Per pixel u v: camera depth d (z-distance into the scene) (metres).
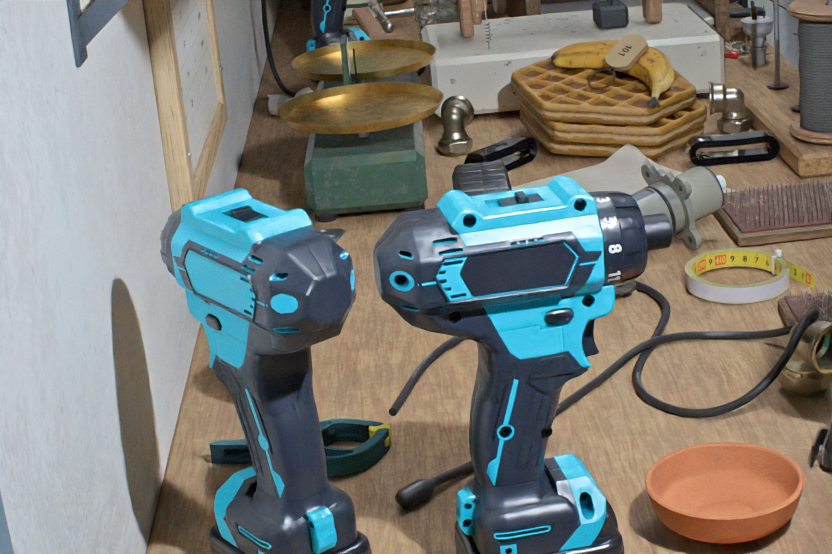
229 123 1.603
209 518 0.945
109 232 0.905
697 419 1.009
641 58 1.583
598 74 1.627
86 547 0.763
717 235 1.326
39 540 0.673
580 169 1.529
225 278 0.786
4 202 0.670
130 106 1.015
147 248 1.033
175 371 1.102
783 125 1.531
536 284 0.778
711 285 1.185
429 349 1.155
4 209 0.669
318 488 0.838
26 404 0.676
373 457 0.989
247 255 0.774
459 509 0.841
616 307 1.198
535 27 1.822
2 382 0.640
